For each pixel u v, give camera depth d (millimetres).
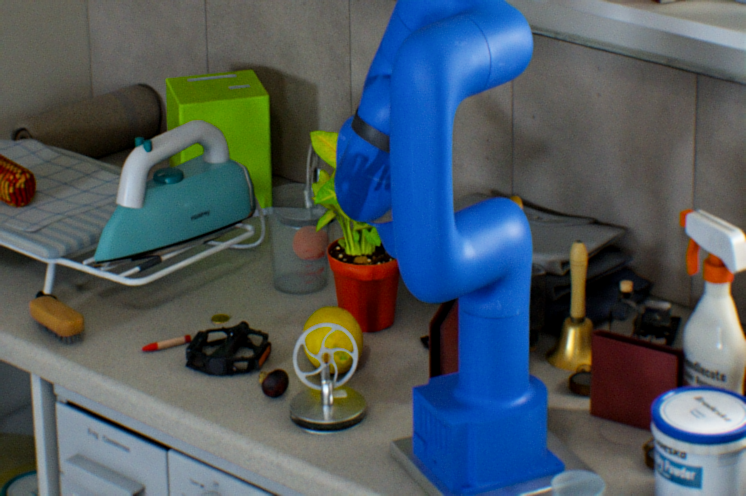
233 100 3230
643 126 2924
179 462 2780
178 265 2930
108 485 2850
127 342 2897
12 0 3536
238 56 3434
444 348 2683
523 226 2442
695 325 2565
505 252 2417
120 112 3517
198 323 2945
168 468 2800
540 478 2489
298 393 2708
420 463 2532
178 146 2974
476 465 2457
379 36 3218
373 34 3225
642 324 2886
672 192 2915
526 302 2462
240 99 3233
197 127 3000
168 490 2813
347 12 3252
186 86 3290
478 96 3113
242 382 2779
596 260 2934
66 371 2847
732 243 2501
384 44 2474
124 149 3566
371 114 2458
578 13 2969
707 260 2543
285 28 3348
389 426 2658
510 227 2426
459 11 2385
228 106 3231
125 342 2897
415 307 2972
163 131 3595
